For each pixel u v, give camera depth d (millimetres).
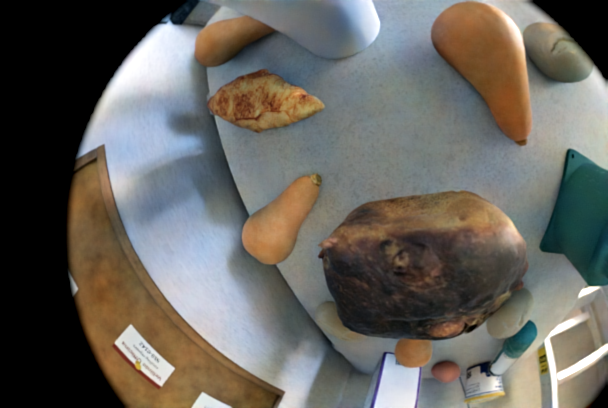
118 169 60
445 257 84
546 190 106
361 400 456
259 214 163
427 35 73
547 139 82
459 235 81
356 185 168
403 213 126
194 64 118
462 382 364
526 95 54
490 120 100
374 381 315
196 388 110
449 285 86
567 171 82
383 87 113
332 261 116
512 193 124
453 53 57
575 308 250
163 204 142
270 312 318
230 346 209
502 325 166
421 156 137
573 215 79
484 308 90
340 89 122
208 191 219
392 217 121
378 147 143
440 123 117
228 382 167
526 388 239
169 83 92
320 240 216
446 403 353
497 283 78
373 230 109
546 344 230
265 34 81
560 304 157
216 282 220
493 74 54
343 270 112
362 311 114
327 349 481
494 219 83
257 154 176
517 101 60
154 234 128
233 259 260
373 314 113
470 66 59
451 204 115
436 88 102
